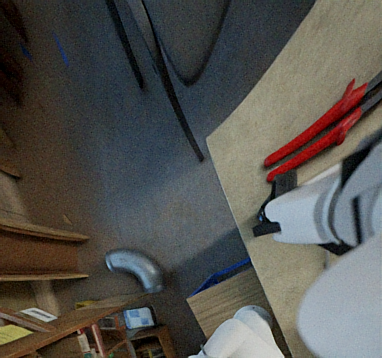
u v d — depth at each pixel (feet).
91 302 5.385
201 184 4.230
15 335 2.569
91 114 4.365
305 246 1.659
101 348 3.242
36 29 4.305
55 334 2.656
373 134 0.536
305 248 1.663
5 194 4.911
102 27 4.084
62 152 4.661
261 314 2.114
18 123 4.712
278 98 1.495
